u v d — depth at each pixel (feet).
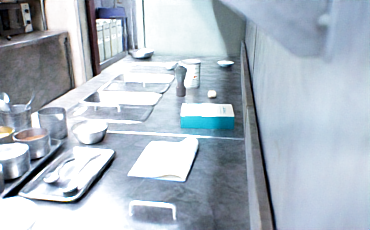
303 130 1.134
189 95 4.841
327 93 0.876
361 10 0.677
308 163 1.044
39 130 3.168
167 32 7.727
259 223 1.633
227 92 4.983
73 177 2.712
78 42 12.426
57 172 2.788
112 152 3.051
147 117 3.971
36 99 10.538
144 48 7.938
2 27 10.273
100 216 2.225
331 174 0.812
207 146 3.248
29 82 10.143
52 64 11.478
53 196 2.468
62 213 2.293
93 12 14.967
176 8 7.518
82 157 3.032
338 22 0.819
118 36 21.444
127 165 2.900
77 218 2.240
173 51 7.859
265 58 2.584
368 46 0.631
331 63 0.856
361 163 0.635
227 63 6.808
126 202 2.361
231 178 2.698
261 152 2.523
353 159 0.676
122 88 5.176
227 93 4.934
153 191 2.488
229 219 2.222
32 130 3.158
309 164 1.031
